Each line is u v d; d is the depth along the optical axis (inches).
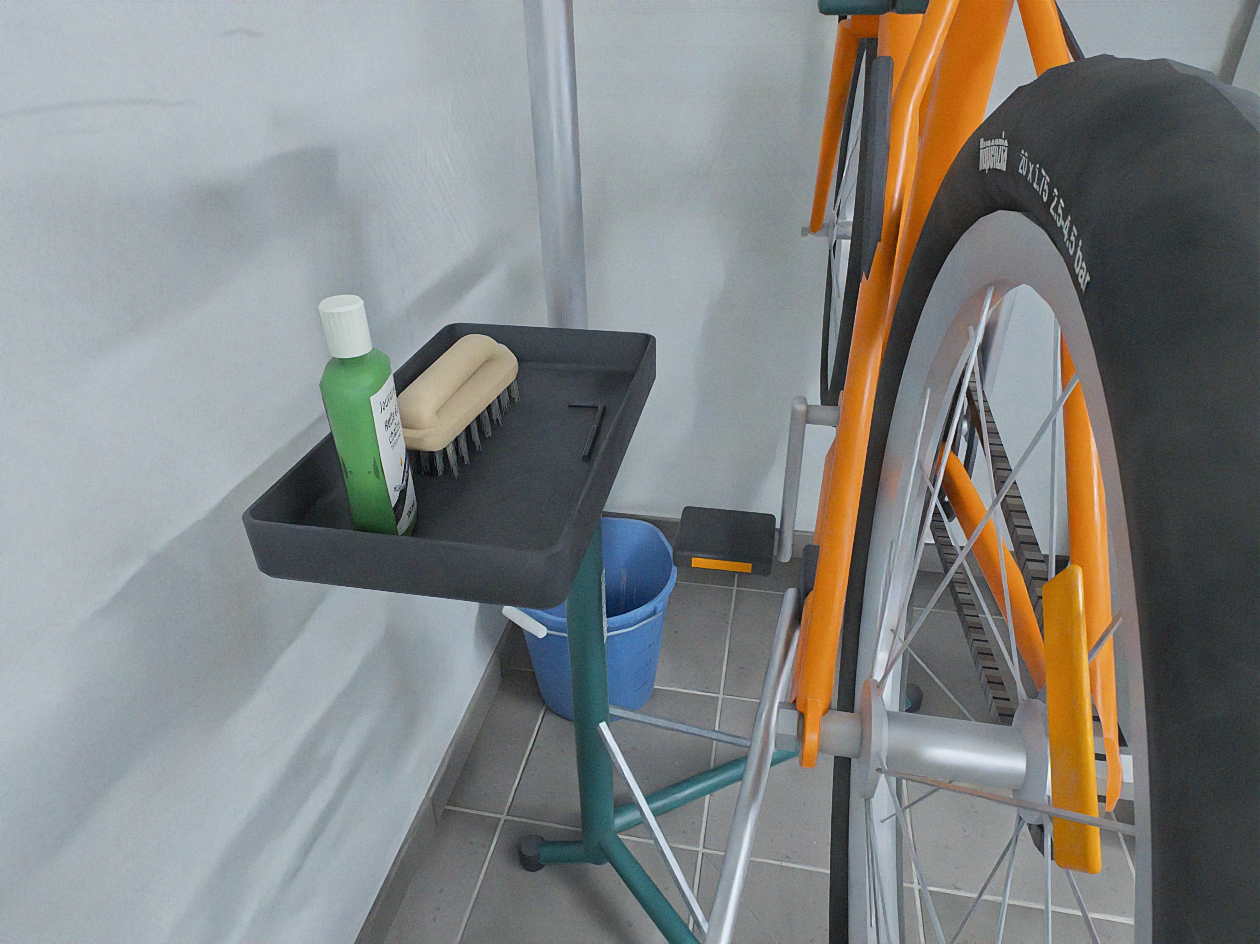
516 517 18.99
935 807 47.96
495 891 43.96
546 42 22.69
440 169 40.99
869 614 20.29
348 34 31.75
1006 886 12.52
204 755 27.03
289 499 18.30
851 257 31.54
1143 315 5.44
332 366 16.07
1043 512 62.63
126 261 22.07
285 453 30.05
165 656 24.84
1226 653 4.22
